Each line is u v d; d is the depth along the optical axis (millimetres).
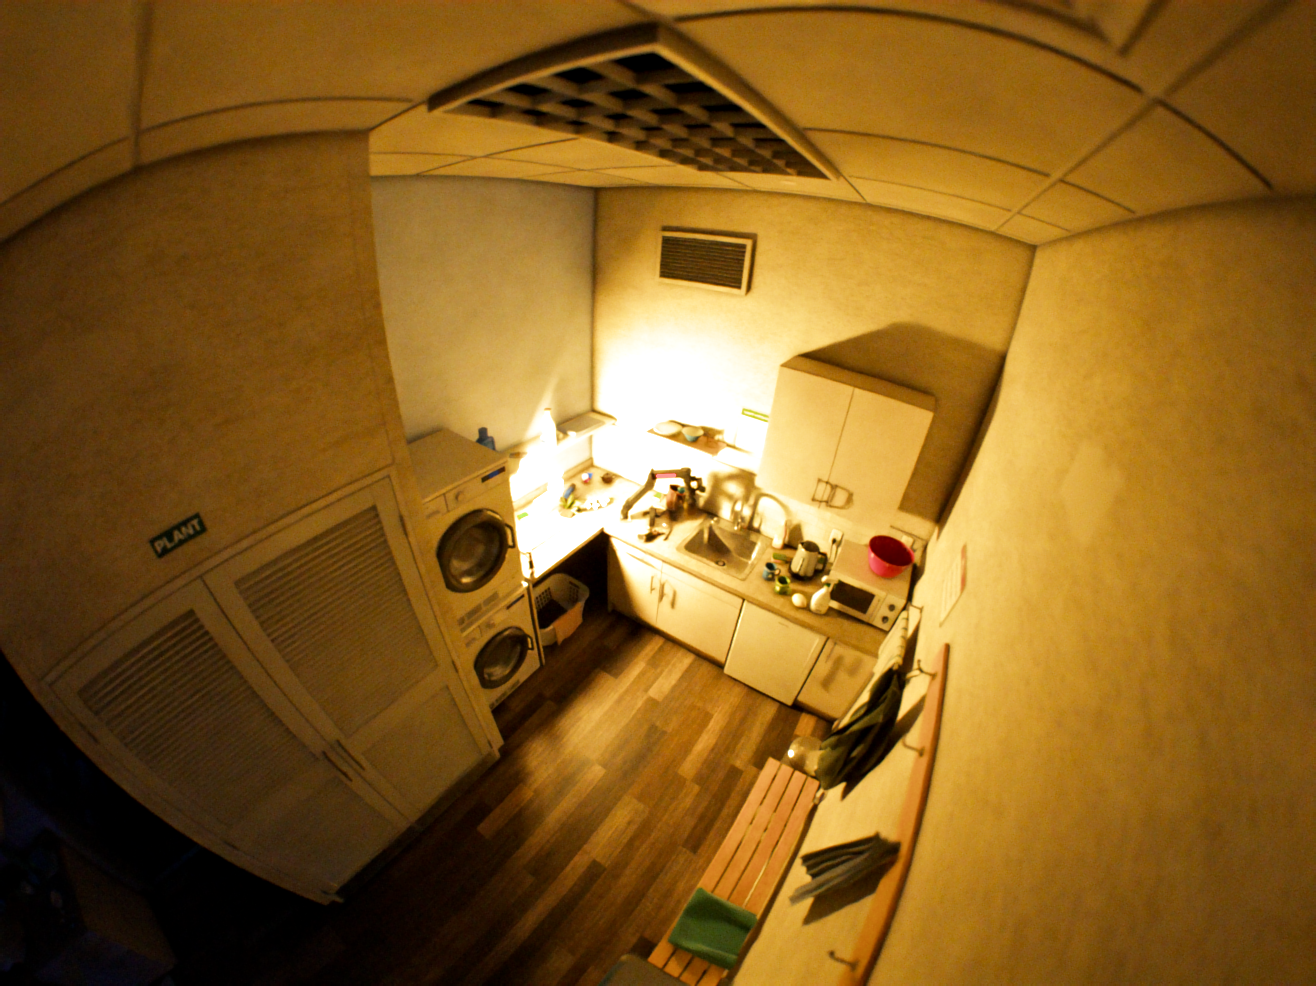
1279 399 145
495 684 2538
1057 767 435
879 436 1993
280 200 685
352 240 888
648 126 877
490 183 1919
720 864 1644
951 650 1210
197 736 816
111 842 850
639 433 3279
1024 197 800
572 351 2998
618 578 3239
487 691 2560
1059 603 656
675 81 562
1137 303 537
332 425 1044
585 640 3271
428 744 1807
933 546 2184
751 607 2620
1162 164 238
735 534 3035
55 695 357
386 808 1644
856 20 303
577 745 2546
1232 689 163
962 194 1036
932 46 304
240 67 244
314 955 1129
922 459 2206
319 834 1308
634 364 3025
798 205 1972
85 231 283
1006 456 1352
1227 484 253
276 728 1085
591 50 460
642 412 3176
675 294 2609
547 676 2966
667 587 2974
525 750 2476
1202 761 165
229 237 623
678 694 2926
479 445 2150
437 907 1597
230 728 933
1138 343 534
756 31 388
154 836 1169
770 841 1735
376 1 239
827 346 2248
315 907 1376
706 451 2775
